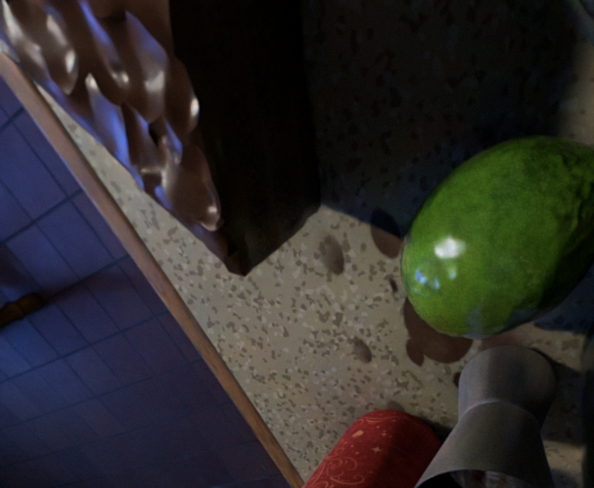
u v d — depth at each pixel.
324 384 0.234
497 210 0.127
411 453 0.206
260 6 0.131
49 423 1.923
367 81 0.157
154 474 1.931
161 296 0.232
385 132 0.163
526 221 0.126
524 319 0.145
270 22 0.136
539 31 0.139
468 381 0.192
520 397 0.175
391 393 0.225
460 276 0.136
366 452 0.199
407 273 0.150
